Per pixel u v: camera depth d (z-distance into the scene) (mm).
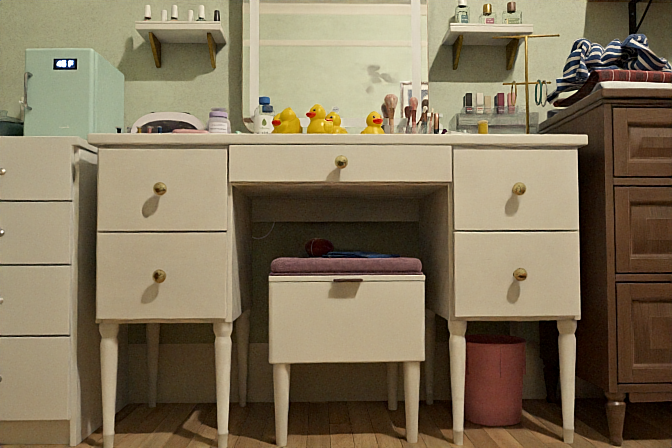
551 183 1443
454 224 1433
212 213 1415
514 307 1429
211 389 1858
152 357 1800
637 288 1434
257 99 1845
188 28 1787
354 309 1448
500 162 1441
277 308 1435
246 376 1816
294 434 1536
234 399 1859
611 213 1441
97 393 1586
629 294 1433
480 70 1937
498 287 1430
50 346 1431
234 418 1683
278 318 1435
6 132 1690
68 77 1594
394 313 1454
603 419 1657
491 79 1937
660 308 1439
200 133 1441
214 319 1426
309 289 1442
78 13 1904
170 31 1803
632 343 1430
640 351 1434
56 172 1447
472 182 1437
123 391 1797
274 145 1426
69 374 1437
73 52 1597
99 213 1407
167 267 1407
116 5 1909
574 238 1440
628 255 1436
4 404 1422
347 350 1443
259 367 1865
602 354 1459
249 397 1861
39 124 1589
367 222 1907
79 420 1465
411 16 1870
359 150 1432
